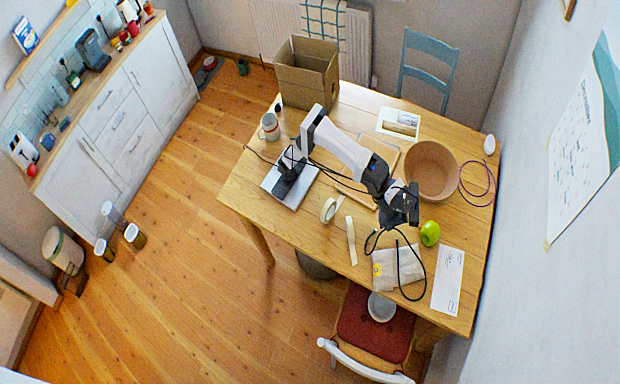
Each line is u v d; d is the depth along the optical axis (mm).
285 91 1468
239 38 2834
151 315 1928
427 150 1241
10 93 1485
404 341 1182
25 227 1830
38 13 1512
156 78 2299
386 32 1971
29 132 1712
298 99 1464
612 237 308
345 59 2231
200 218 2229
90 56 1856
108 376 1750
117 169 2175
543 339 453
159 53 2246
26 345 1920
